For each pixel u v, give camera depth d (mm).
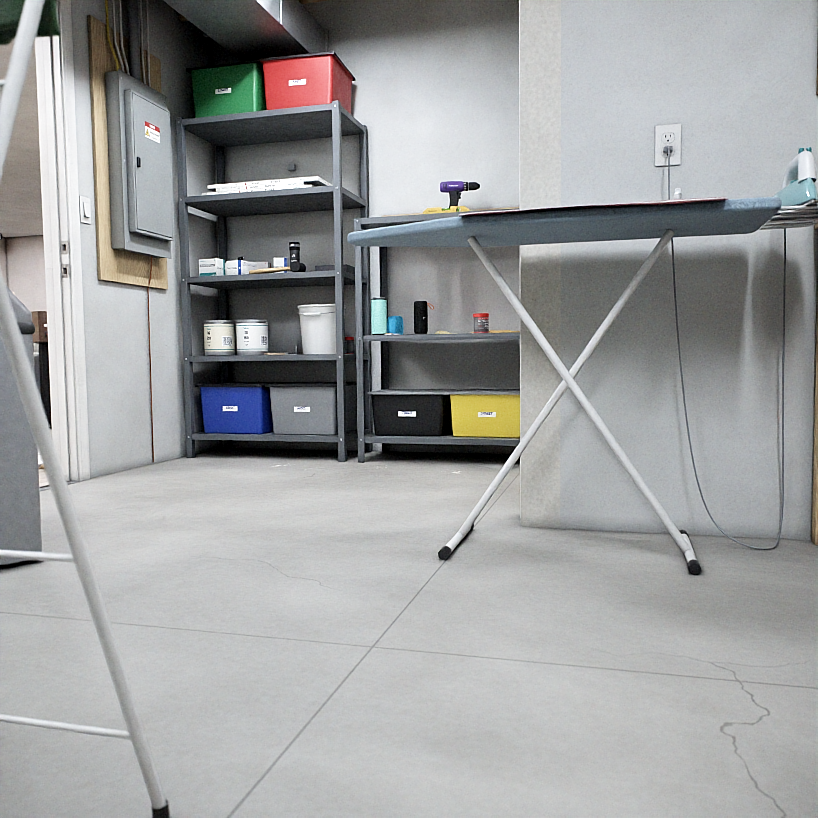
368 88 4207
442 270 4167
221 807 897
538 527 2348
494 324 4112
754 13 2093
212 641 1427
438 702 1163
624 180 2213
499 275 2041
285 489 3091
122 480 3377
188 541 2220
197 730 1084
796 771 959
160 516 2583
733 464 2187
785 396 2139
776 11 2079
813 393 2119
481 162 4071
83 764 996
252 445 4544
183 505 2775
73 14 3324
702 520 2220
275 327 4453
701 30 2132
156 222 3701
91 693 1209
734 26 2109
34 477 1976
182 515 2595
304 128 4093
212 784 946
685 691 1191
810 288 2103
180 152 4019
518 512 2578
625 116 2200
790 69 2080
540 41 2248
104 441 3544
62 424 3355
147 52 3803
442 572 1868
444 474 3438
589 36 2211
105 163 3510
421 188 4167
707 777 948
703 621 1503
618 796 909
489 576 1829
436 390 3901
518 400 3703
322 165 4308
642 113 2187
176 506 2757
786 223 1967
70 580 1838
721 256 2158
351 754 1013
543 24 2243
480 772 966
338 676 1263
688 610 1568
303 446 4457
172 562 1991
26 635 1470
